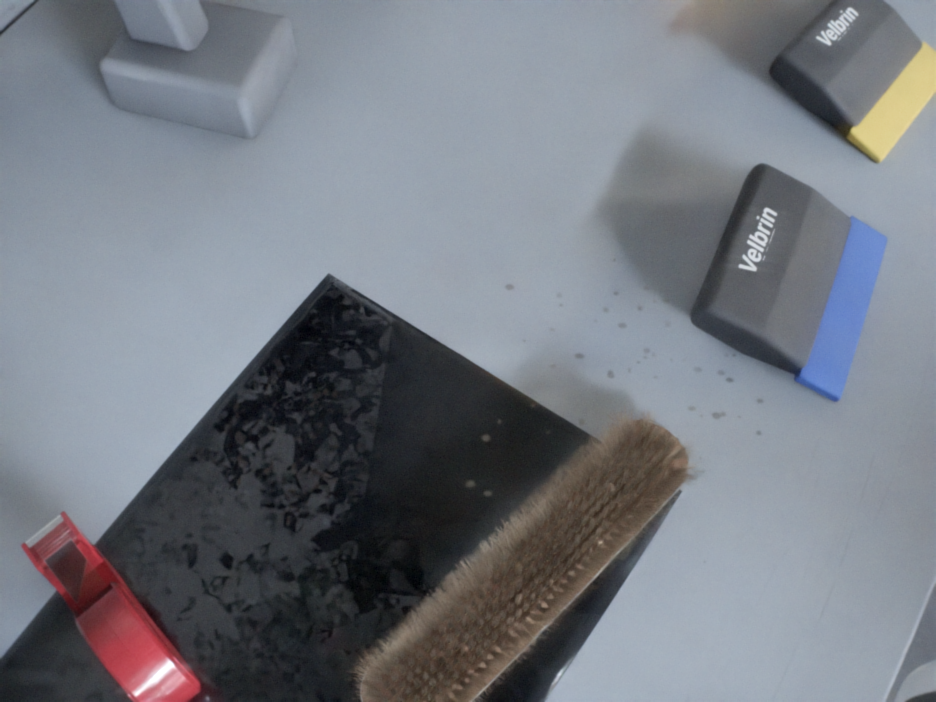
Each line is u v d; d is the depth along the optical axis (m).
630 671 0.515
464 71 0.711
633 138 0.682
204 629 0.524
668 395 0.591
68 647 0.517
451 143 0.679
